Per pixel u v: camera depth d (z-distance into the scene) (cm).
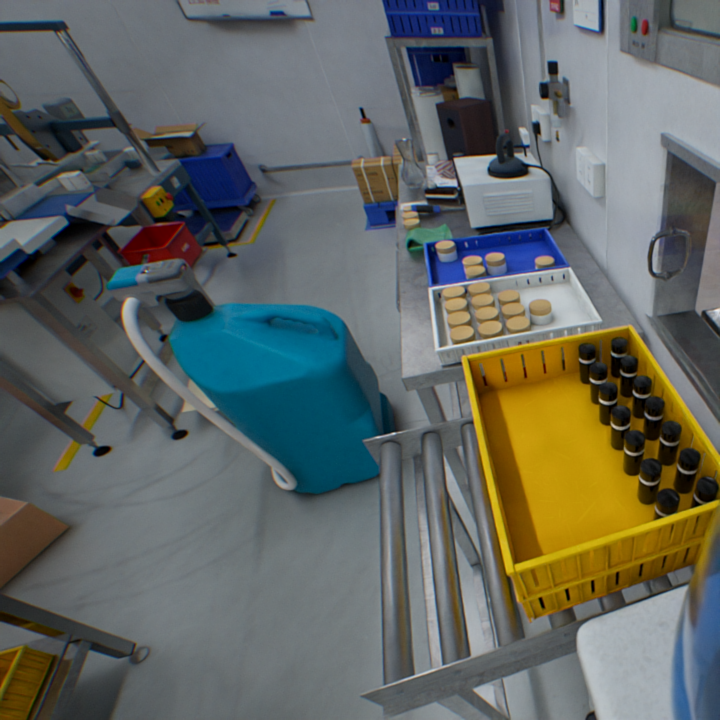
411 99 271.6
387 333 229.7
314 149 345.1
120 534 143.5
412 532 152.1
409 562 144.5
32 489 153.0
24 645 93.8
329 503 157.7
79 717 107.6
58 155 191.7
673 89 72.2
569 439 67.8
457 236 143.5
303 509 155.3
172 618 126.5
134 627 123.8
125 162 223.7
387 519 66.3
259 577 137.2
